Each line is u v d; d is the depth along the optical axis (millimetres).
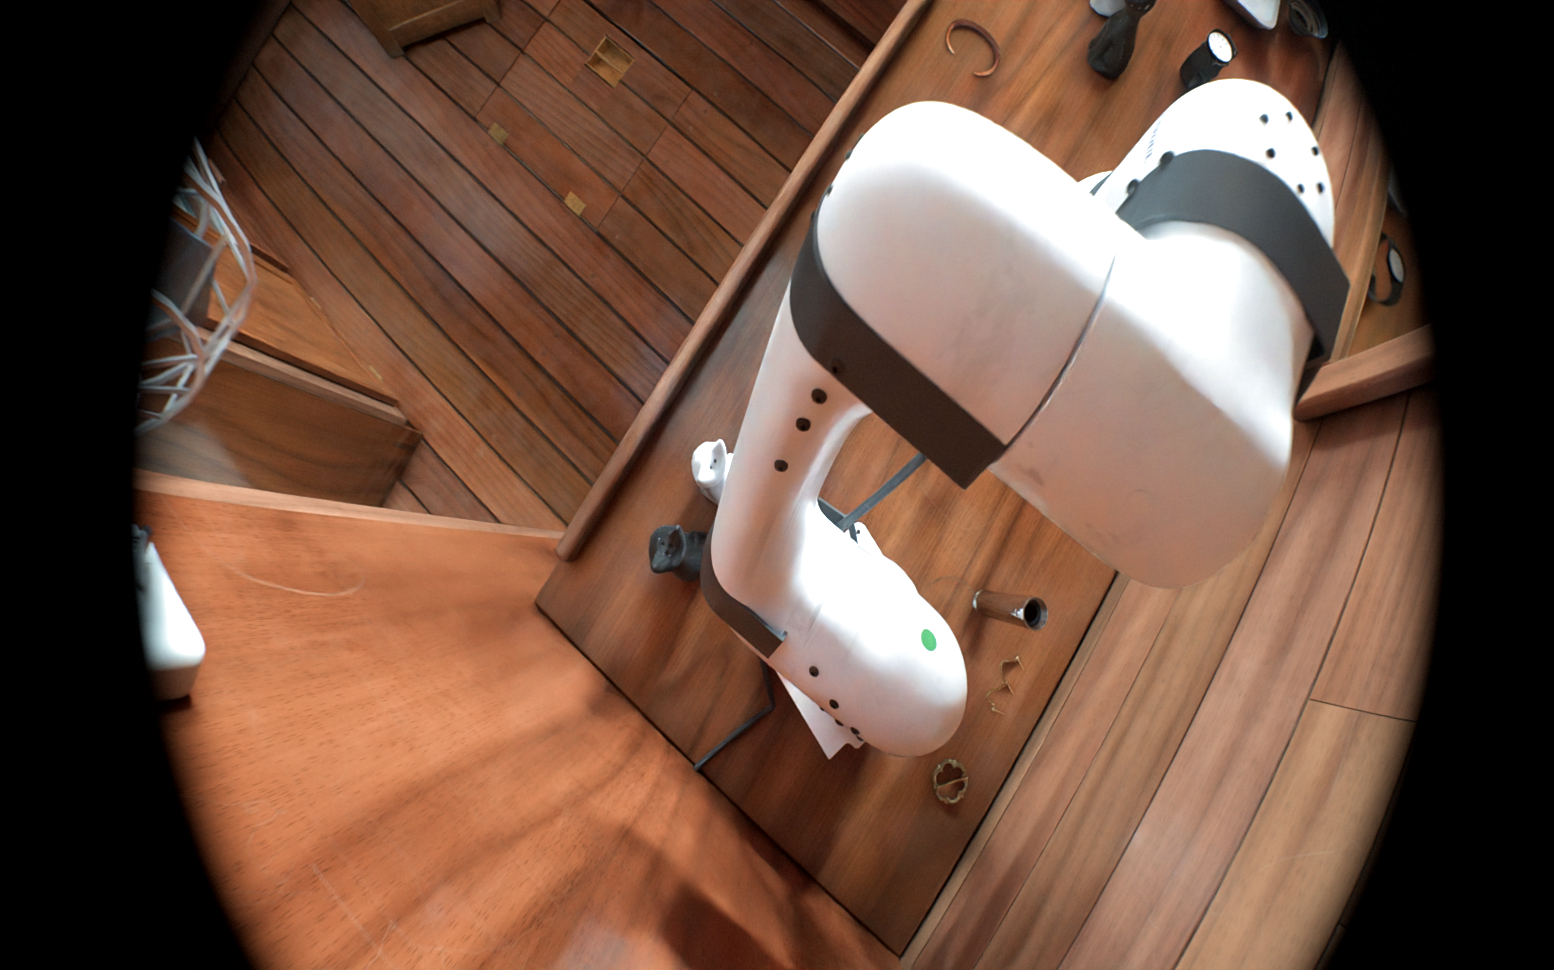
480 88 1565
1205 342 159
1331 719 287
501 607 530
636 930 324
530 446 1486
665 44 1578
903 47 648
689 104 1563
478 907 251
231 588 265
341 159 1548
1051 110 644
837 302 181
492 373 1501
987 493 609
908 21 620
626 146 1553
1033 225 160
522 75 1569
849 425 231
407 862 238
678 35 1580
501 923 254
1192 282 164
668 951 330
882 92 643
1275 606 374
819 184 634
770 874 519
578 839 352
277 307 1153
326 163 1547
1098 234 163
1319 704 301
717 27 1583
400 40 1526
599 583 598
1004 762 588
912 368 181
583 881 324
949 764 587
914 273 168
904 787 585
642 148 1552
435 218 1534
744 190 1548
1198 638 436
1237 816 317
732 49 1578
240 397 921
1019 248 160
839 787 584
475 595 506
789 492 254
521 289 1519
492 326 1510
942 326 170
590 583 598
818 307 188
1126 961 333
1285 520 406
